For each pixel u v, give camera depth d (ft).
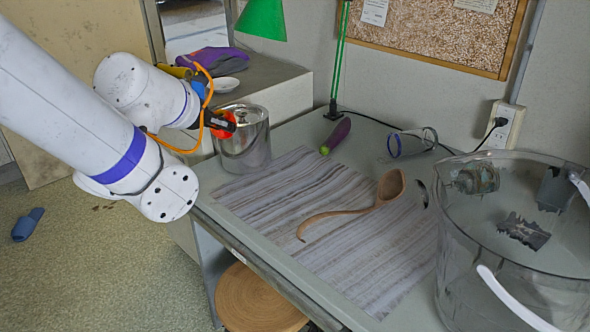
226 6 5.876
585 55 3.018
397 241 2.995
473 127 3.892
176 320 5.210
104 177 1.832
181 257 6.133
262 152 3.714
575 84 3.139
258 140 3.598
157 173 1.936
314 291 2.645
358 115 4.762
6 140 7.008
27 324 5.202
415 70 4.097
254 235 3.088
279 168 3.840
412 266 2.790
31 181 7.546
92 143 1.688
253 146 3.580
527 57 3.237
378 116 4.685
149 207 1.982
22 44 1.429
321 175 3.730
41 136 1.577
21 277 5.862
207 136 4.142
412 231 3.082
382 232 3.079
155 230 6.650
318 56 4.991
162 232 6.606
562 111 3.280
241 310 3.611
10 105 1.443
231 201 3.431
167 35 16.411
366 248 2.941
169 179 2.001
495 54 3.436
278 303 3.666
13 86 1.412
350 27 4.413
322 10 4.654
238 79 4.724
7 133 6.971
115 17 7.564
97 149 1.715
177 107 2.500
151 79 2.249
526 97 3.436
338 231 3.097
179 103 2.504
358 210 3.239
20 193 7.576
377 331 2.384
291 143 4.244
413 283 2.667
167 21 18.395
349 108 4.965
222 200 3.445
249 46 5.906
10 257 6.200
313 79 5.217
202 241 4.252
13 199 7.425
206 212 3.446
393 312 2.491
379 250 2.922
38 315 5.313
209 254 4.405
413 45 3.954
